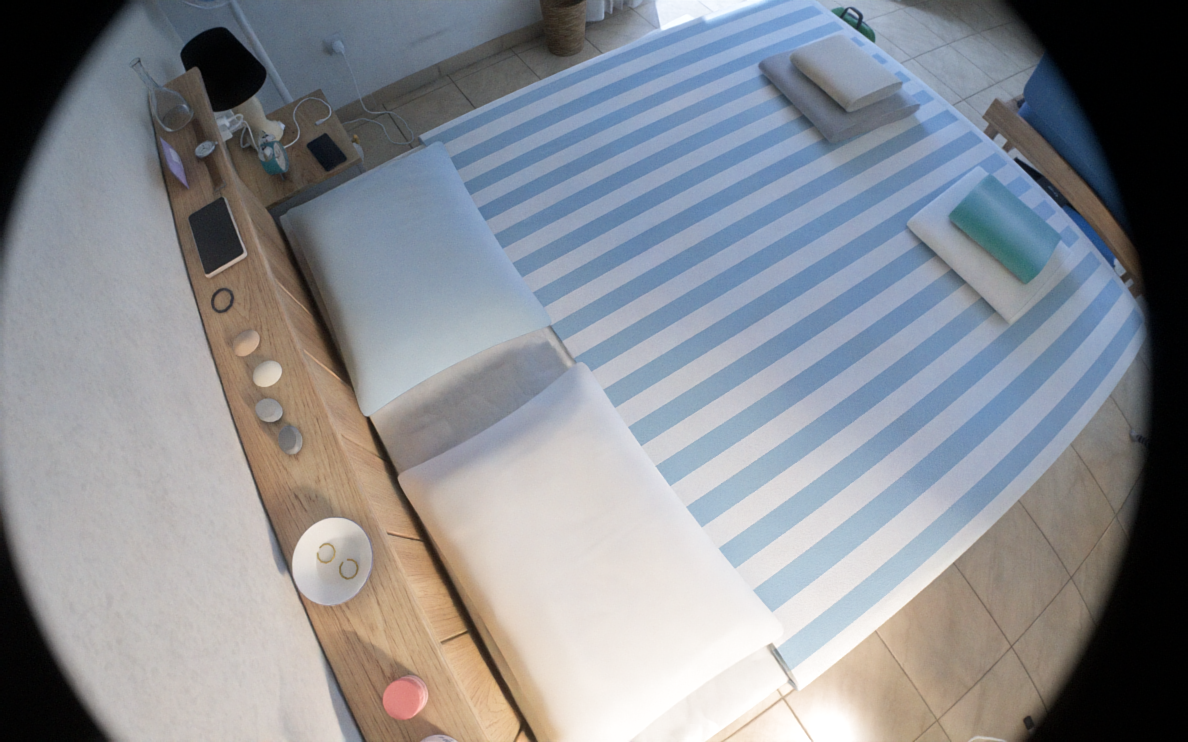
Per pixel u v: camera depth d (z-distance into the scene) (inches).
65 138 20.71
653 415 42.33
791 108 54.85
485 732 20.17
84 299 17.99
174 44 54.66
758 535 38.45
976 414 40.99
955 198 47.05
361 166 57.24
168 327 23.97
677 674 31.82
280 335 27.24
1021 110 53.03
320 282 45.28
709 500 39.59
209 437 22.60
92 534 12.97
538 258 48.58
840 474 39.83
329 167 54.84
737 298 46.06
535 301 44.19
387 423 43.57
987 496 38.33
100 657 10.79
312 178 54.86
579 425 37.63
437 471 37.88
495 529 34.85
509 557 34.12
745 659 35.59
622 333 45.26
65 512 12.32
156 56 44.20
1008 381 41.93
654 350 44.51
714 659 32.56
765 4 62.37
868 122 51.60
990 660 50.72
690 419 42.07
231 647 16.18
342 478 24.16
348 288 42.83
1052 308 44.44
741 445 41.08
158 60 44.40
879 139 52.82
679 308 45.93
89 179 22.15
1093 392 40.97
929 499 38.60
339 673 20.94
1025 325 43.89
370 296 42.17
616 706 30.96
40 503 11.49
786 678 35.24
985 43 89.89
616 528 34.62
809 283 46.34
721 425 41.76
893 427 41.00
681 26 60.95
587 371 41.87
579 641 31.98
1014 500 38.40
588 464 36.33
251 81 48.86
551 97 56.56
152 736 10.81
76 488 13.23
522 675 32.94
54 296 16.08
